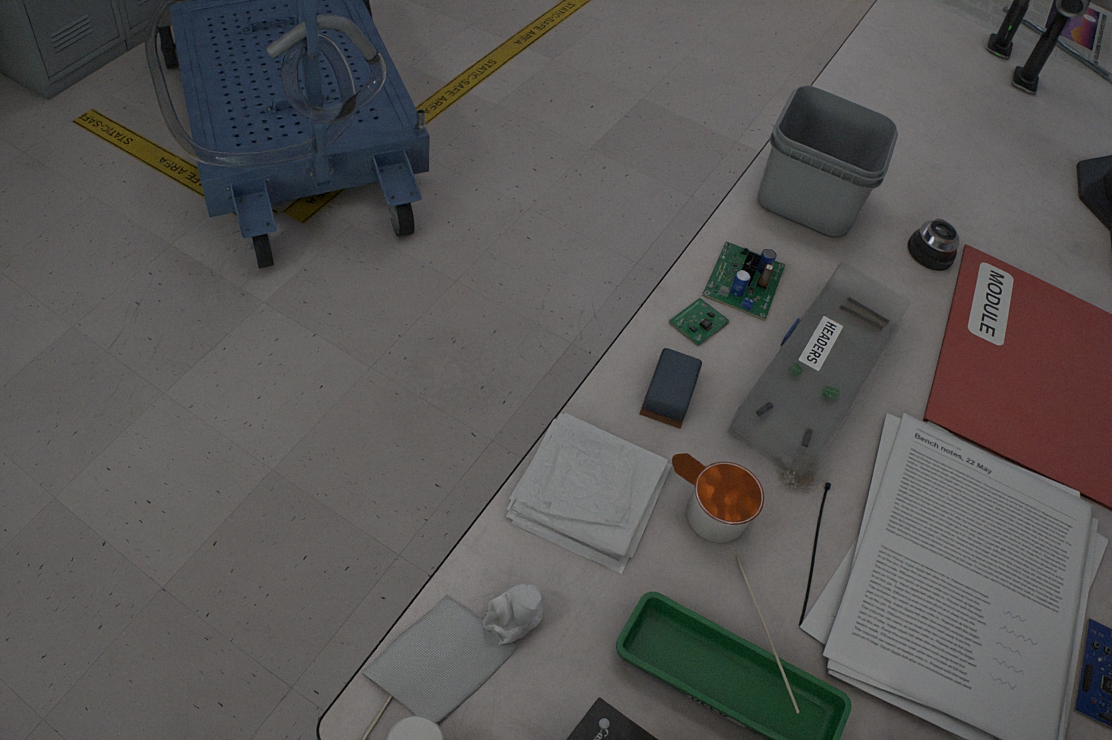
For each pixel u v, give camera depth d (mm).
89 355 1727
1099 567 754
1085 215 1081
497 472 1679
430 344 1845
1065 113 1236
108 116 2190
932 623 695
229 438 1653
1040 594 722
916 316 920
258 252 1848
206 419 1672
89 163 2073
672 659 662
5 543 1459
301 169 1901
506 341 1873
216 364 1752
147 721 1316
